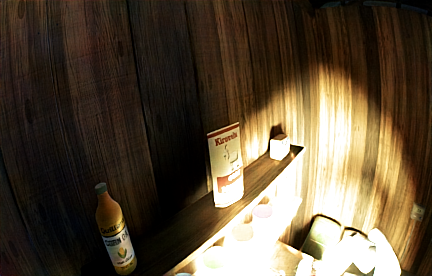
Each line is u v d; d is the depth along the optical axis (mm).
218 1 692
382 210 1229
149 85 579
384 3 1047
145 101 580
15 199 386
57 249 467
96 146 510
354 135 1482
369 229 1411
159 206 669
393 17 601
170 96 630
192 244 550
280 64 1068
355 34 1124
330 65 1528
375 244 464
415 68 542
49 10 351
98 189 421
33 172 407
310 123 1586
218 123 779
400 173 967
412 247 747
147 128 599
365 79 1192
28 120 381
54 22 370
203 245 541
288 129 1231
